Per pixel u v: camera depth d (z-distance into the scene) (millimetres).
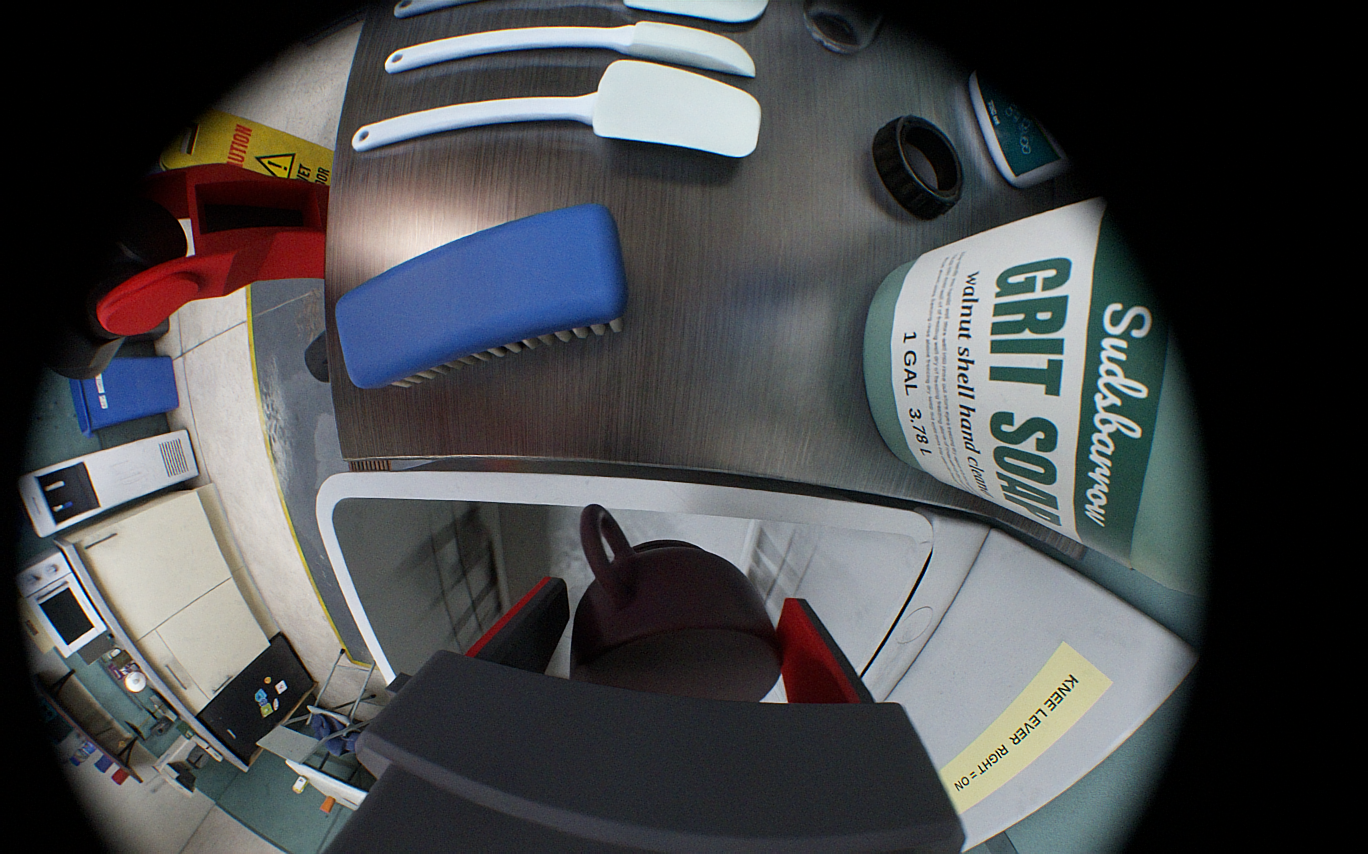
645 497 195
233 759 992
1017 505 83
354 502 229
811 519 197
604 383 165
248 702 1223
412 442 181
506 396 169
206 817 845
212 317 691
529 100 78
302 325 789
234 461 1040
